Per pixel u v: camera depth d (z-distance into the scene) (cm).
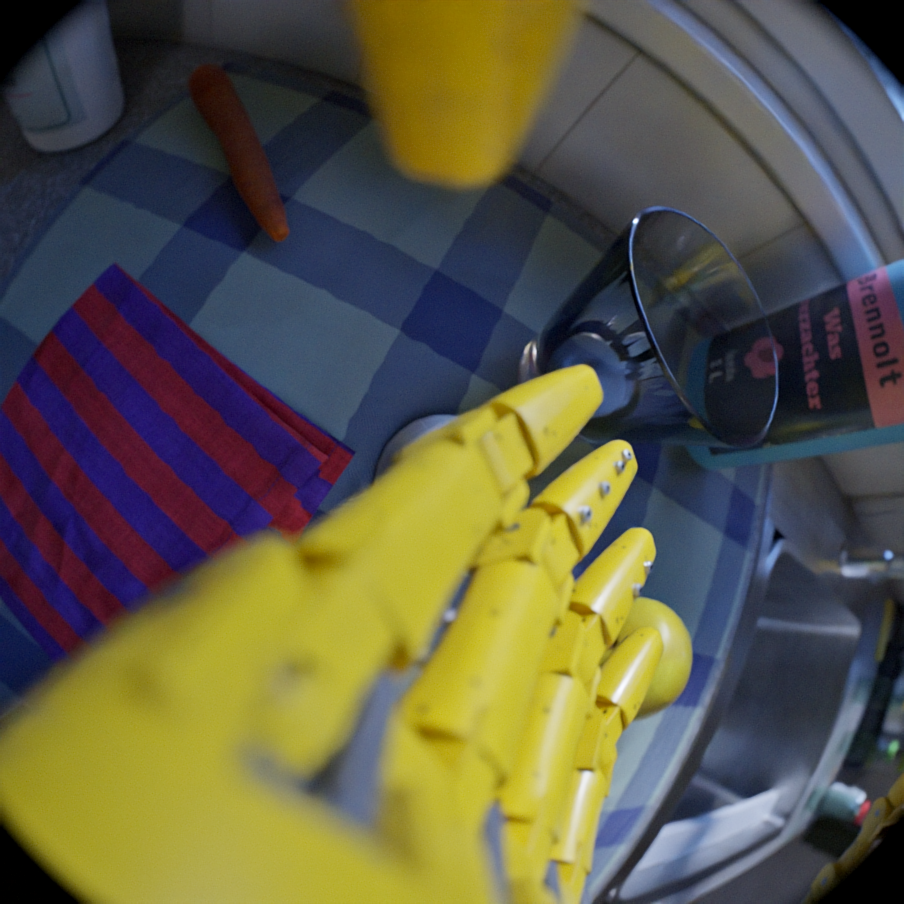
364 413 18.3
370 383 18.6
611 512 7.7
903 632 68.6
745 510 27.4
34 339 12.7
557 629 6.6
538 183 24.3
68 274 13.6
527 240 22.9
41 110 8.7
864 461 31.0
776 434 18.0
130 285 14.4
